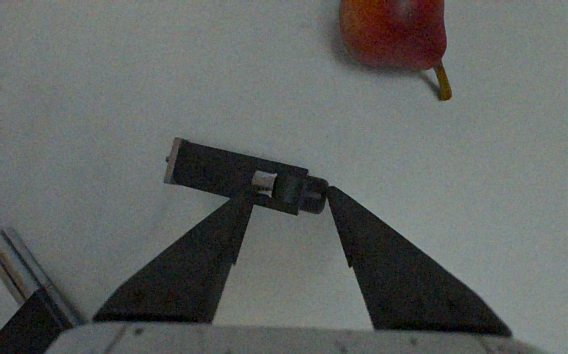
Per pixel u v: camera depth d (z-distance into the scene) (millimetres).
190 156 185
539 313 171
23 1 277
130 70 245
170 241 224
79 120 252
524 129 181
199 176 182
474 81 189
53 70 262
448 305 69
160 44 241
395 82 199
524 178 178
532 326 171
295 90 214
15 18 278
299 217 205
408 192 191
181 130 230
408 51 160
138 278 83
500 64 187
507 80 185
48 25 268
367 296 84
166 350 53
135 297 74
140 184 234
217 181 180
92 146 247
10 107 269
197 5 237
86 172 246
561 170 175
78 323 232
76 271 239
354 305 192
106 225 237
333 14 213
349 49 181
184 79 234
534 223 175
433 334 57
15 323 216
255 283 207
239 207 137
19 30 275
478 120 187
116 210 236
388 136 197
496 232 179
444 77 178
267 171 174
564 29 181
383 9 144
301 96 212
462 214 184
